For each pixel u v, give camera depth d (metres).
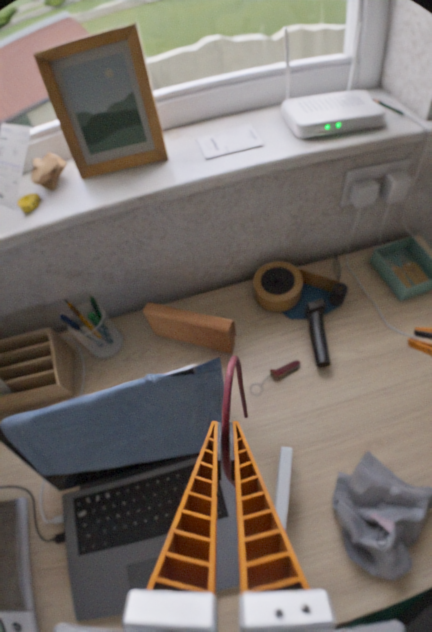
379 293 0.722
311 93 0.624
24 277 0.639
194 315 0.634
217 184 0.534
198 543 0.112
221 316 0.747
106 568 0.496
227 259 0.739
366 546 0.442
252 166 0.524
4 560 0.498
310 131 0.528
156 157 0.555
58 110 0.483
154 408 0.471
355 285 0.742
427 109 0.527
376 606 0.429
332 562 0.474
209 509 0.131
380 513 0.471
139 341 0.741
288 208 0.657
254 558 0.114
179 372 0.446
